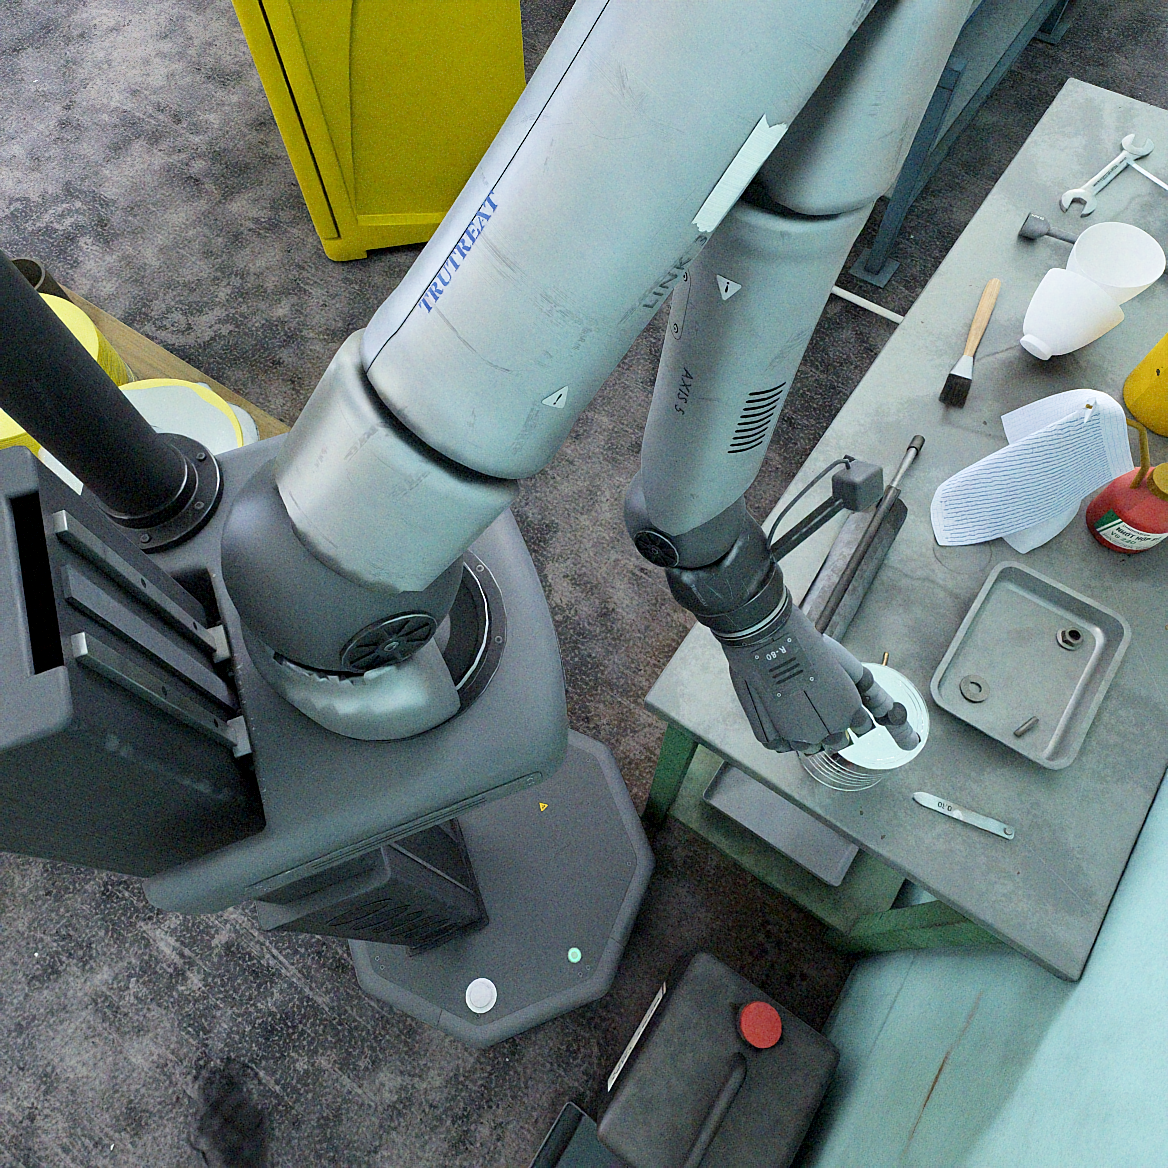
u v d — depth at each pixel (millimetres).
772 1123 1177
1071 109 1286
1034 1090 782
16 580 354
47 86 2606
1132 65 2519
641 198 276
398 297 331
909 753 792
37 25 2721
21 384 427
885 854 859
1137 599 964
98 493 521
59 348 432
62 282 2290
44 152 2492
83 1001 1574
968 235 1193
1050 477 918
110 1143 1484
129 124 2534
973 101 2209
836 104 286
